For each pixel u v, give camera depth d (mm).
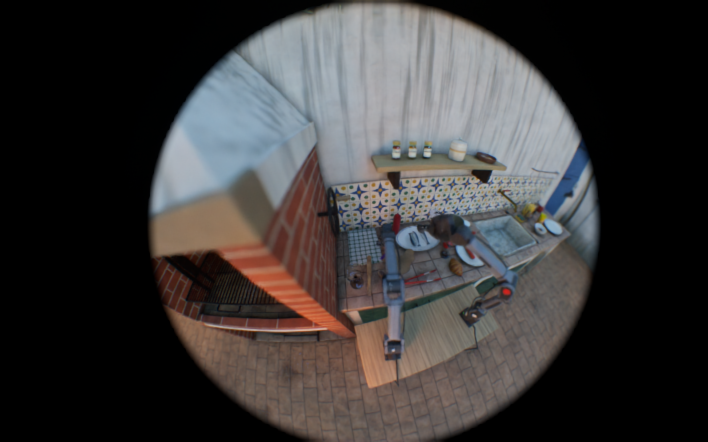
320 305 483
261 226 207
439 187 1038
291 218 371
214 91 169
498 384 822
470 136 799
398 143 674
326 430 659
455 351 584
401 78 549
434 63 501
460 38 398
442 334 656
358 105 617
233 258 241
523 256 933
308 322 747
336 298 764
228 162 167
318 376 1032
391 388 969
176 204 130
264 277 303
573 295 1231
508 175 1073
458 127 753
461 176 998
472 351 1129
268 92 394
